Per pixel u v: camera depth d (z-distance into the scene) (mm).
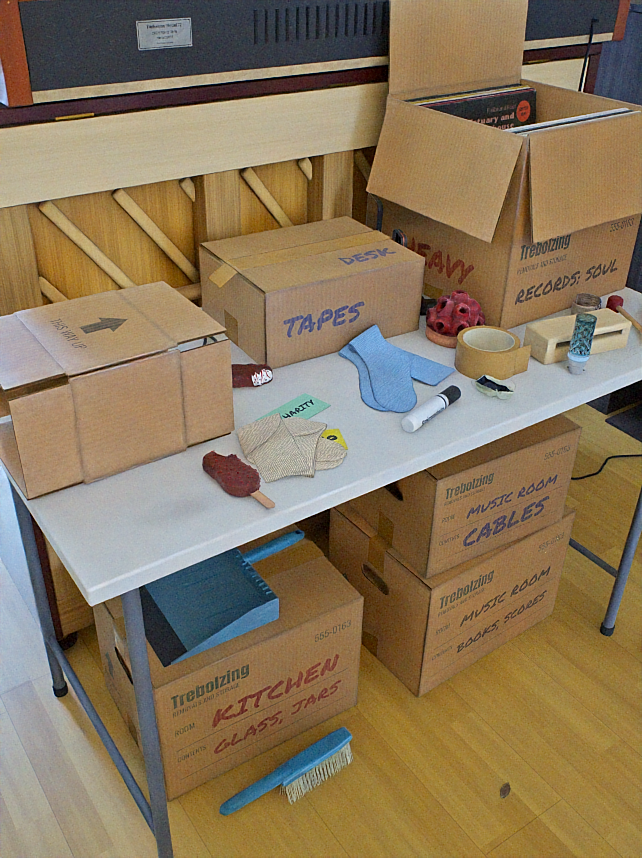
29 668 1766
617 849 1460
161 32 1285
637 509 1693
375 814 1506
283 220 1642
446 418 1226
